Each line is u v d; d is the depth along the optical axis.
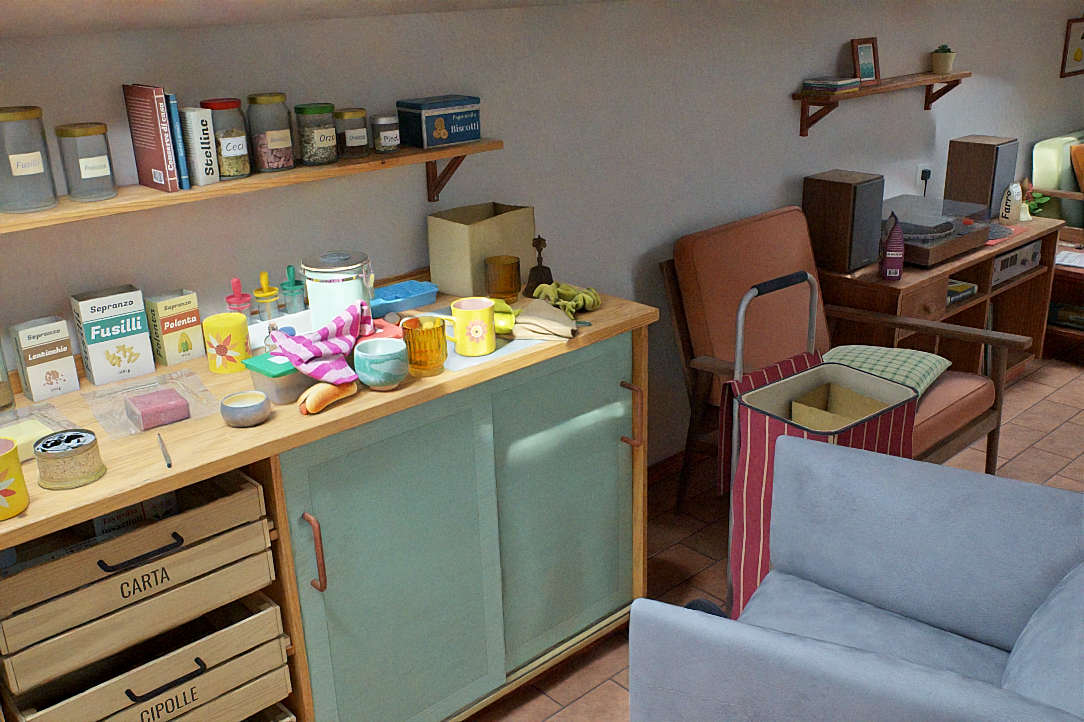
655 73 2.961
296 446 1.773
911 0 3.780
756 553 2.351
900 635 1.807
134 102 1.939
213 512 1.728
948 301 3.644
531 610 2.384
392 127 2.408
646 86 2.949
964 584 1.807
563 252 2.887
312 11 2.152
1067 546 1.747
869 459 1.960
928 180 4.193
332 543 1.916
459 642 2.212
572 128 2.795
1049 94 4.766
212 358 2.035
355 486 1.920
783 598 1.973
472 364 2.041
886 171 3.955
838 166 3.721
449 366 2.035
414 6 2.318
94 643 1.640
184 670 1.764
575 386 2.298
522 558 2.319
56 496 1.567
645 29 2.891
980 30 4.182
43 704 1.927
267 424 1.798
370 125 2.367
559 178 2.807
